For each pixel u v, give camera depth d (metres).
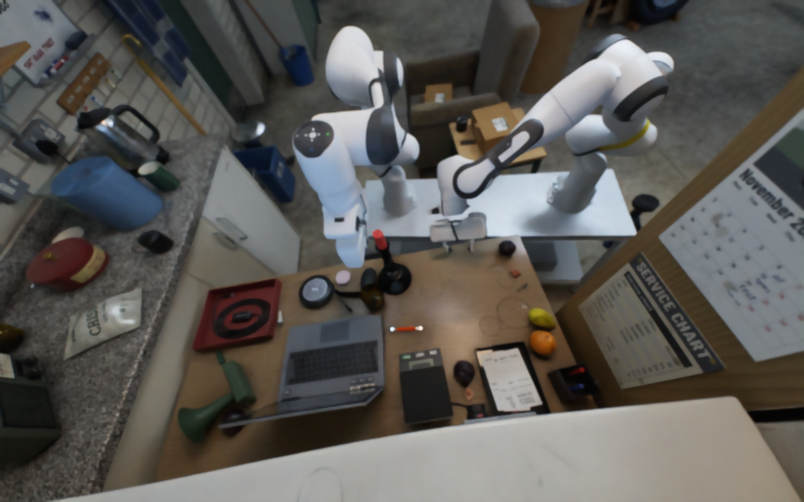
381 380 0.877
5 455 0.703
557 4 2.159
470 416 0.624
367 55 0.670
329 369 0.914
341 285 1.081
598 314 0.736
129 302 0.947
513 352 0.878
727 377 0.460
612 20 3.039
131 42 1.740
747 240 0.395
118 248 1.100
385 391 0.878
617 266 0.639
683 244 0.480
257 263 1.530
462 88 2.218
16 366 0.813
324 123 0.468
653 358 0.592
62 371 0.876
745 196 0.388
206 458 0.857
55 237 1.166
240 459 0.843
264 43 3.271
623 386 0.702
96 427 0.784
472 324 0.948
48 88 1.284
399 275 1.003
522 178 1.422
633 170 2.122
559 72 2.560
